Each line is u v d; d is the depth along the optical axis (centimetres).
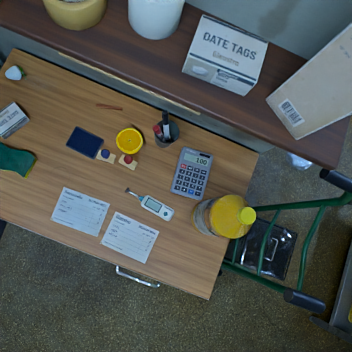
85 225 85.3
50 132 87.9
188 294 164.7
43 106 88.7
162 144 85.8
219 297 166.9
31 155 83.5
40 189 85.1
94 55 46.3
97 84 92.1
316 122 42.7
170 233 88.7
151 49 47.9
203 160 91.6
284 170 184.1
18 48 94.9
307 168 186.6
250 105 49.0
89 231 85.2
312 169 187.0
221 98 48.4
